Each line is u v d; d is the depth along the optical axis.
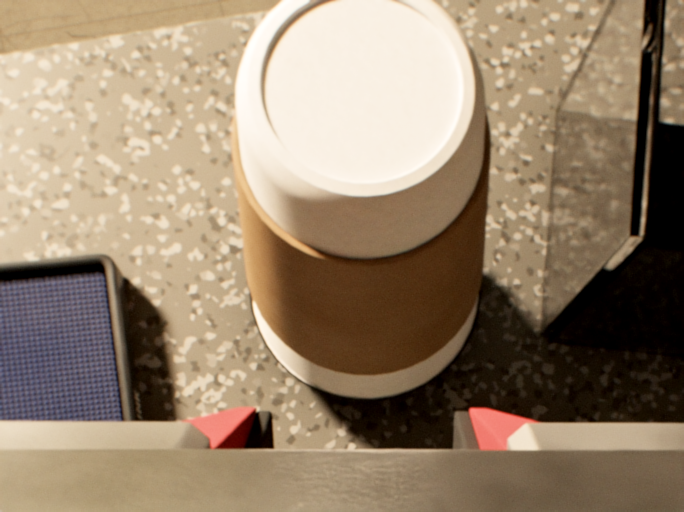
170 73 0.241
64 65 0.238
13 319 0.222
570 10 0.257
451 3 0.253
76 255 0.234
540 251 0.250
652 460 0.050
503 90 0.253
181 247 0.238
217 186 0.240
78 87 0.238
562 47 0.256
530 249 0.250
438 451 0.051
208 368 0.236
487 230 0.249
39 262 0.221
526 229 0.250
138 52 0.241
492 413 0.100
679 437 0.067
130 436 0.064
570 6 0.257
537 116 0.253
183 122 0.241
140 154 0.239
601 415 0.248
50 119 0.236
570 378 0.248
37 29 1.101
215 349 0.237
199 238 0.239
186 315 0.236
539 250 0.250
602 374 0.249
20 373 0.221
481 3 0.254
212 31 0.244
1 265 0.220
